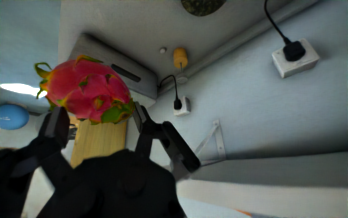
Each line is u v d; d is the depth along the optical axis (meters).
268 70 0.322
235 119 0.362
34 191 2.282
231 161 0.287
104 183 0.060
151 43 0.408
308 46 0.234
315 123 0.228
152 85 0.516
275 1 0.284
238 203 0.084
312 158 0.167
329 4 0.236
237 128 0.351
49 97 0.103
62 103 0.093
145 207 0.057
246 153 0.318
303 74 0.260
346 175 0.065
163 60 0.490
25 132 2.455
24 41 0.998
